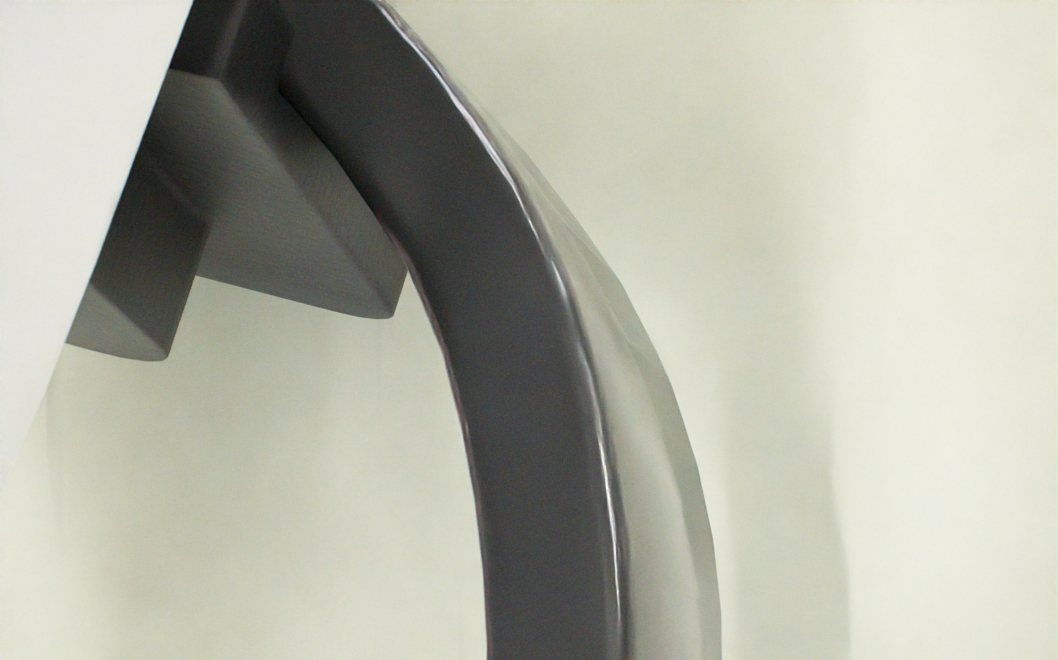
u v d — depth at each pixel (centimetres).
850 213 15.7
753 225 15.9
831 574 15.3
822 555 15.3
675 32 16.3
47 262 7.3
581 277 11.8
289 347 16.9
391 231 11.9
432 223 11.8
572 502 11.1
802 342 15.7
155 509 17.0
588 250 12.5
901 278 15.5
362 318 16.8
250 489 16.8
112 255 13.1
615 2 16.5
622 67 16.4
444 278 11.6
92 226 7.5
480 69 16.8
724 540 15.6
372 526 16.4
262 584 16.6
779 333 15.7
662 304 16.0
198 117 12.3
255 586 16.7
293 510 16.7
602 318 11.8
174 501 17.0
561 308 11.4
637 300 16.1
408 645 16.2
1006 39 15.6
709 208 16.0
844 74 15.9
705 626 12.0
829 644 15.2
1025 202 15.3
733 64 16.2
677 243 16.1
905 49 15.8
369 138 12.0
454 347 11.5
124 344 14.3
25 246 7.1
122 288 13.4
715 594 12.3
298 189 13.0
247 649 16.6
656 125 16.3
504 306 11.5
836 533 15.3
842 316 15.6
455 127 11.9
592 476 11.1
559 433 11.2
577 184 16.4
